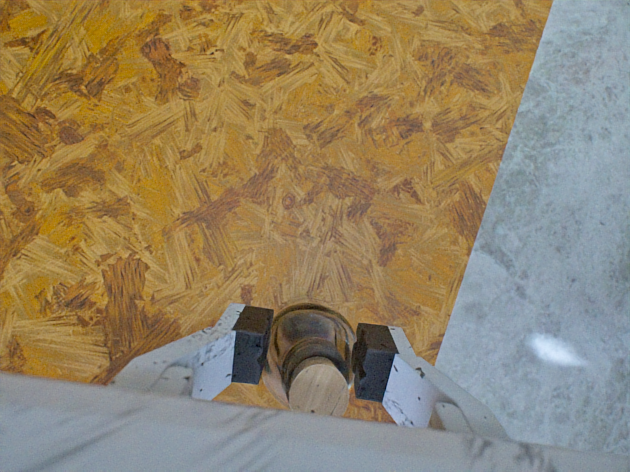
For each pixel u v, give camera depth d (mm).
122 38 184
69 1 184
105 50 181
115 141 172
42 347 150
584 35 228
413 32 210
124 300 158
